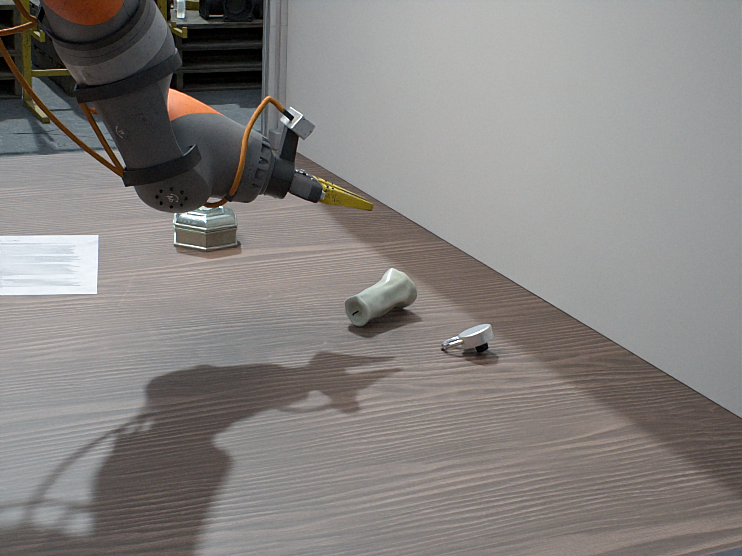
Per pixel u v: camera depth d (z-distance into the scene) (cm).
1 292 214.7
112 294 216.1
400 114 260.3
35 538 146.1
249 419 175.8
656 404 185.8
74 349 194.7
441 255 241.6
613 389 189.9
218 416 176.2
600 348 203.9
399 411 180.1
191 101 194.0
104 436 169.5
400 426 175.8
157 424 173.3
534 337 206.9
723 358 184.8
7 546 144.4
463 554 146.9
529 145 221.9
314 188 195.3
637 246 199.2
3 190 267.2
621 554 148.4
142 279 223.2
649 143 194.4
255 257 236.1
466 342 198.3
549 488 161.8
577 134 209.8
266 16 303.4
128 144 184.5
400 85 259.2
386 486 160.5
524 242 226.0
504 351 201.1
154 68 179.6
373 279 228.2
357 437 172.3
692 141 186.1
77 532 147.7
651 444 174.2
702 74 183.0
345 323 208.8
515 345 203.5
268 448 168.4
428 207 254.0
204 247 237.8
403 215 263.4
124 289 218.5
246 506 154.6
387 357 197.1
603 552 148.6
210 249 237.9
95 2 167.6
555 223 217.4
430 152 251.3
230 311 211.5
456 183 244.0
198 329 203.9
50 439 168.1
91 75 178.4
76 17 168.8
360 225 256.1
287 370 191.1
